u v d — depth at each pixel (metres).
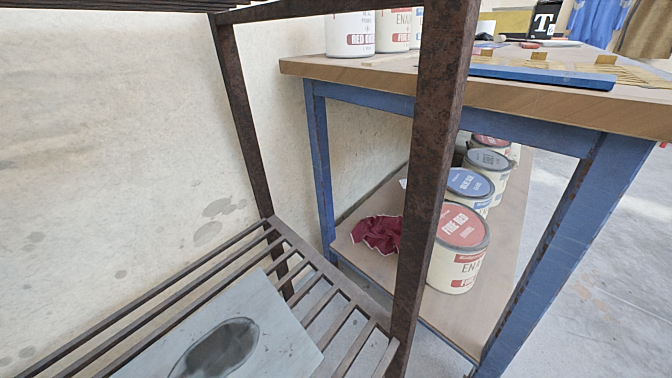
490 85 0.246
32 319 0.319
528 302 0.343
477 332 0.513
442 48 0.146
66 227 0.325
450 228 0.577
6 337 0.303
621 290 0.757
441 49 0.147
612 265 0.841
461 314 0.549
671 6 1.589
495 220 0.827
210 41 0.413
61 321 0.345
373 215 0.868
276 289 0.386
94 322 0.379
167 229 0.436
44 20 0.266
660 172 1.386
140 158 0.376
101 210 0.352
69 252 0.334
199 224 0.484
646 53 1.736
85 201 0.335
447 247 0.528
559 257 0.292
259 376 0.281
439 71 0.153
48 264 0.319
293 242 0.490
